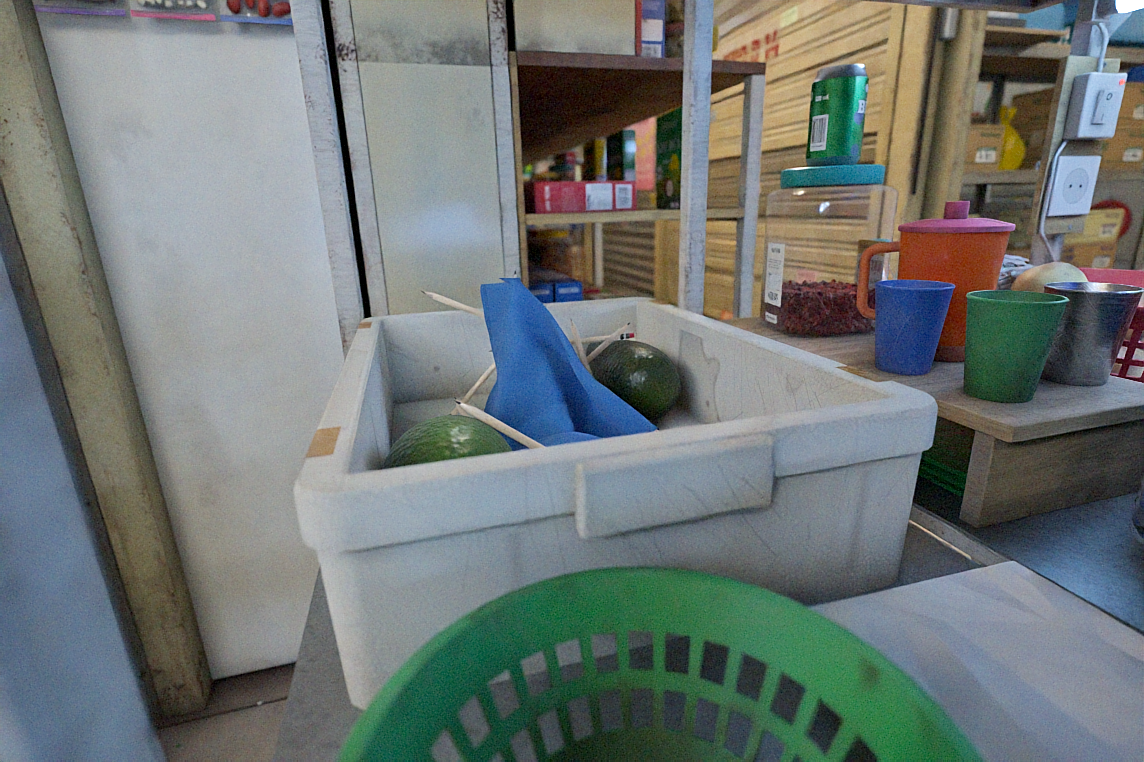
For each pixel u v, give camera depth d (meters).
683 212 0.840
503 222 1.046
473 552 0.310
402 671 0.240
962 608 0.348
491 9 0.948
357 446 0.359
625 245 4.352
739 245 1.209
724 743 0.275
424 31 0.931
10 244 0.812
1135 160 2.337
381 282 1.015
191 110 0.872
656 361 0.636
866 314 0.689
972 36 1.655
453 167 0.998
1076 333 0.512
